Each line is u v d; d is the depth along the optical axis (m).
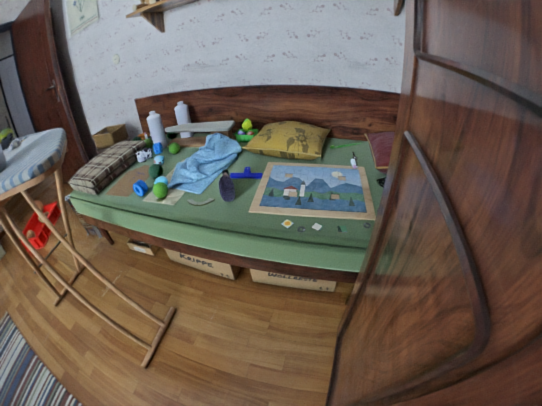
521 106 0.068
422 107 0.222
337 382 0.488
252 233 0.734
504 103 0.082
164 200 0.875
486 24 0.080
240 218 0.777
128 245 1.226
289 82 1.193
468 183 0.128
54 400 0.434
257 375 0.715
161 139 1.254
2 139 0.411
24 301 0.820
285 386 0.675
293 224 0.741
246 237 0.740
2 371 0.390
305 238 0.699
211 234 0.775
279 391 0.660
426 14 0.170
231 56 1.166
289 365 0.745
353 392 0.307
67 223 0.661
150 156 1.193
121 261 1.170
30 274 1.000
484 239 0.102
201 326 0.887
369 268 0.433
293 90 1.169
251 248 0.764
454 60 0.135
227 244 0.785
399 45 0.920
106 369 0.656
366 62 1.025
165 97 1.352
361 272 0.518
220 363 0.754
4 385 0.332
